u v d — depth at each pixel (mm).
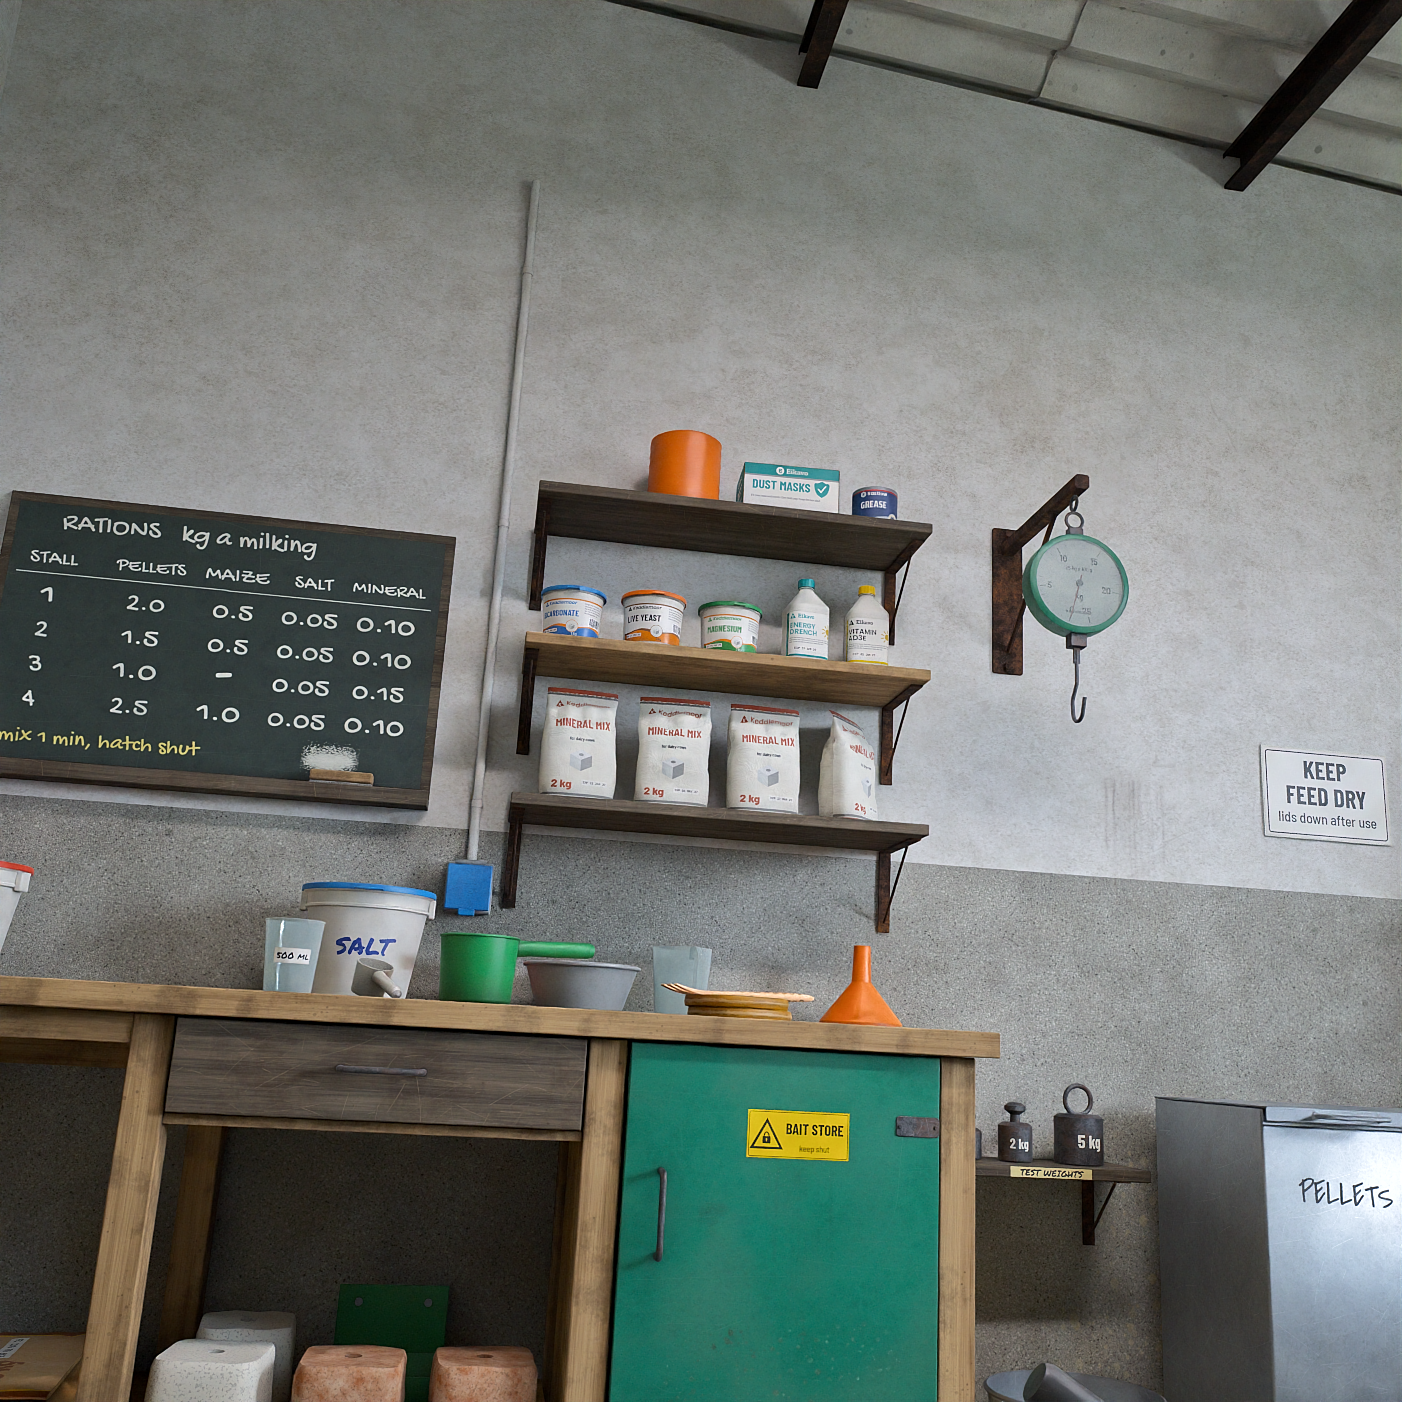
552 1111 2029
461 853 2693
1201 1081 2822
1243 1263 2348
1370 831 3016
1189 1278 2517
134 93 2974
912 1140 2104
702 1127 2058
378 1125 2007
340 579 2770
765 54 3262
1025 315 3202
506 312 2990
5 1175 2428
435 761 2728
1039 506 3086
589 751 2620
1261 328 3300
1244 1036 2861
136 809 2614
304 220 2966
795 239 3152
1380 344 3345
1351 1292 2288
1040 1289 2669
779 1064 2099
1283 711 3060
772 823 2554
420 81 3094
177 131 2968
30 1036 1956
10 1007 1961
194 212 2929
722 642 2693
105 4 3014
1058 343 3198
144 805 2618
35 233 2861
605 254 3063
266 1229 2475
